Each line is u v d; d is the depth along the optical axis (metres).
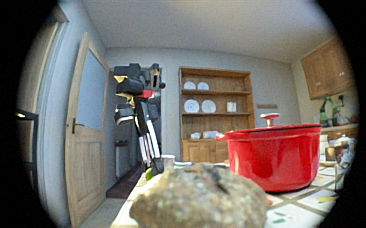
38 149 0.876
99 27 1.758
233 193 0.132
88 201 1.340
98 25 1.715
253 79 2.601
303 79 2.553
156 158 0.391
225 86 2.431
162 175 0.176
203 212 0.115
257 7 1.522
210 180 0.158
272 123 0.366
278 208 0.198
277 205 0.213
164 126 2.172
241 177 0.172
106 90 2.081
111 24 1.746
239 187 0.140
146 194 0.155
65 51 1.172
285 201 0.221
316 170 0.248
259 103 2.531
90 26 1.599
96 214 1.357
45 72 0.996
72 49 1.291
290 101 2.680
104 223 1.200
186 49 2.477
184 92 2.227
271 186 0.255
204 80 2.385
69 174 1.077
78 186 1.215
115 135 2.944
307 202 0.192
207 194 0.129
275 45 2.286
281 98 2.647
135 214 0.149
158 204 0.133
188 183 0.145
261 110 2.513
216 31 2.039
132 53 2.304
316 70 1.959
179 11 1.650
